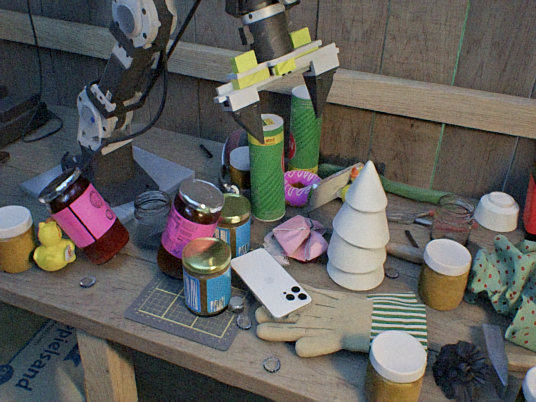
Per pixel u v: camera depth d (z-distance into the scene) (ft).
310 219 3.157
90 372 3.031
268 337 2.537
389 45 3.542
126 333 2.630
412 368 2.135
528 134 3.363
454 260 2.692
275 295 2.679
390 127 3.795
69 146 4.114
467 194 3.812
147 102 4.497
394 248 3.110
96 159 3.410
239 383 2.480
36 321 5.458
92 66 4.540
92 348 2.916
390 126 3.792
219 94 2.461
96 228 2.837
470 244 3.259
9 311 5.547
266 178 3.224
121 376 3.077
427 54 3.480
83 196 2.790
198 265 2.541
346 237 2.757
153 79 3.225
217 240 2.704
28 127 4.225
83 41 4.313
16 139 4.177
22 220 2.862
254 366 2.464
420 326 2.578
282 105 4.034
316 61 2.536
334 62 2.581
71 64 4.614
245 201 3.002
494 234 3.349
